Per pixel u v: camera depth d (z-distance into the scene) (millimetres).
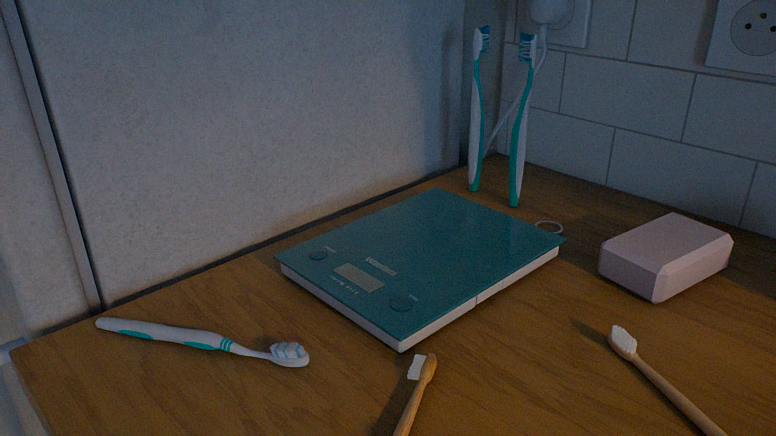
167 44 511
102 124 497
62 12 451
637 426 394
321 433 393
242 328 493
